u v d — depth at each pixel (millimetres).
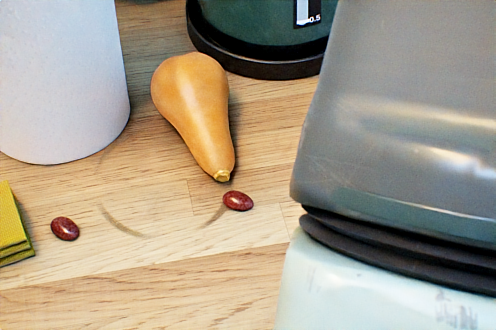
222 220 710
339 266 180
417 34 187
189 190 733
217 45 836
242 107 802
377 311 175
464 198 170
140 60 850
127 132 782
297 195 199
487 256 172
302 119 790
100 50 703
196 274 674
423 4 188
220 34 828
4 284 671
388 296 174
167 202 724
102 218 714
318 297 179
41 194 733
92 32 685
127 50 861
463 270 175
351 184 185
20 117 715
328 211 199
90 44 690
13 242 666
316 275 179
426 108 184
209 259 683
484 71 179
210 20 832
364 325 176
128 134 780
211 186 736
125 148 768
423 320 173
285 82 825
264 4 783
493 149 171
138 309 653
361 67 193
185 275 673
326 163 192
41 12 645
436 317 172
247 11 793
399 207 176
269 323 643
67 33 668
